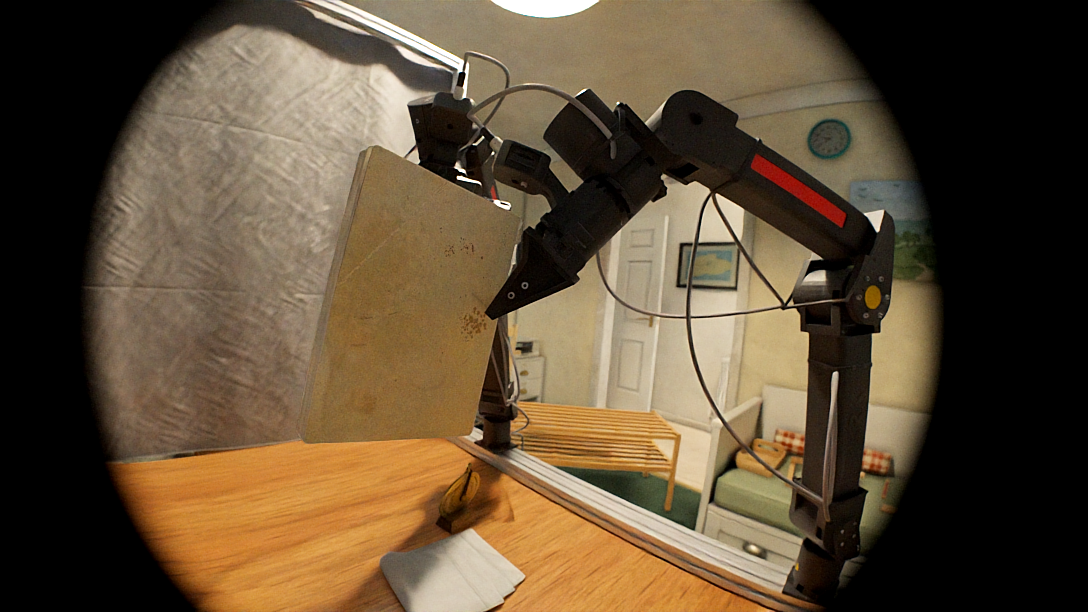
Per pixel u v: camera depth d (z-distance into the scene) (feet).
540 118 8.492
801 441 5.667
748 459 5.237
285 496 1.974
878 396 5.210
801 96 5.950
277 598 1.262
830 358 1.193
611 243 9.107
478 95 7.615
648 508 6.724
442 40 5.795
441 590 1.408
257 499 1.900
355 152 2.854
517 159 1.073
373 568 1.523
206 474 2.049
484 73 6.755
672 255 12.090
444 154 1.425
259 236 2.450
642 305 12.092
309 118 2.598
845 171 5.578
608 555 1.735
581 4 3.461
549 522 1.995
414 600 1.325
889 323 5.132
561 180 10.304
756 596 1.387
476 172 1.818
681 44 5.338
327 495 2.049
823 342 1.223
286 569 1.429
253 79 2.293
